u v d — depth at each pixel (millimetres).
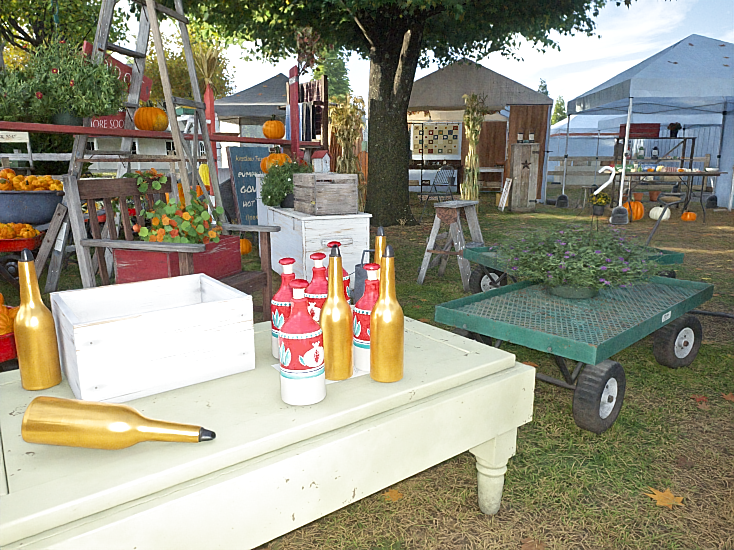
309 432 974
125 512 773
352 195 3619
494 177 15809
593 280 2237
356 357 1226
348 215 3581
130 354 1054
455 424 1166
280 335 1035
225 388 1127
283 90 11751
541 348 1758
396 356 1139
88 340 1001
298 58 4631
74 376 1054
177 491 822
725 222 8069
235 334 1186
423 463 1124
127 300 1305
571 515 1375
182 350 1118
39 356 1105
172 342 1101
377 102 7521
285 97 11470
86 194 2330
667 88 7454
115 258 2331
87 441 852
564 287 2297
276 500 912
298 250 3613
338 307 1138
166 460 850
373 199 7800
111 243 2223
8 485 790
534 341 1773
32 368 1104
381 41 7419
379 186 7689
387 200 7686
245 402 1061
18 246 3988
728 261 4905
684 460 1635
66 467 836
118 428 856
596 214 9187
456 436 1175
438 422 1131
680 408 1984
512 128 11099
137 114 3581
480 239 4034
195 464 848
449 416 1149
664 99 10178
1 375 1188
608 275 2180
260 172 5805
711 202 10457
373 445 1028
